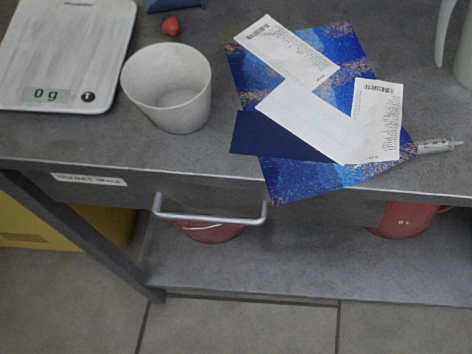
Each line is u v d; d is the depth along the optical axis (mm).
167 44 571
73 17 648
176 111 540
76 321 1326
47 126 589
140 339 1321
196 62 585
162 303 1370
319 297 1245
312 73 666
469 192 606
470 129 651
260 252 1273
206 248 1264
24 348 1282
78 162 571
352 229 1329
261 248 1279
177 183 628
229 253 1264
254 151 601
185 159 587
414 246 1325
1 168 647
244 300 1397
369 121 635
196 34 680
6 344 1282
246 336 1352
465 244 1342
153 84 600
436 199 611
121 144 588
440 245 1334
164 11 693
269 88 648
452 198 606
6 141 575
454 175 615
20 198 721
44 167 580
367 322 1403
